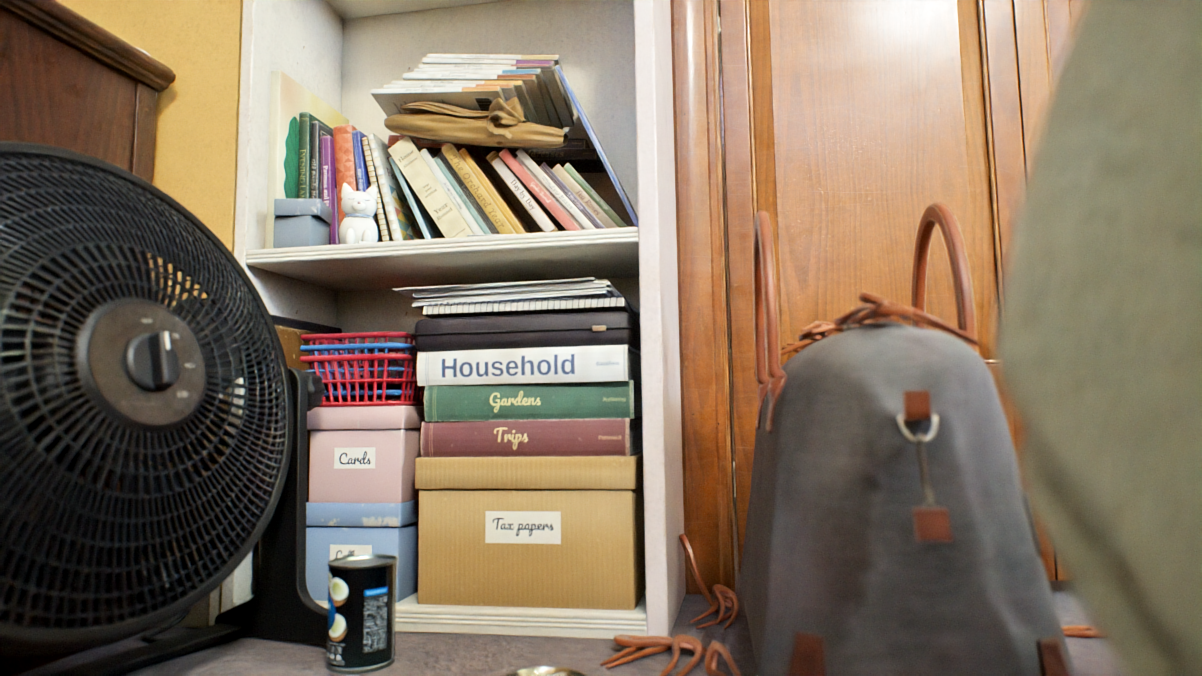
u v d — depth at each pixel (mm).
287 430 941
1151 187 162
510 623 970
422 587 1012
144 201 826
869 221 1225
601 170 1259
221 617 988
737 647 904
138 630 714
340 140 1218
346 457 1054
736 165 1270
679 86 1256
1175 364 151
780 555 659
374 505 1036
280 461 922
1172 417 153
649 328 973
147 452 707
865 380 623
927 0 1244
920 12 1244
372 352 1260
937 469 600
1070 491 199
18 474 615
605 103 1287
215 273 853
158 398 723
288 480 967
